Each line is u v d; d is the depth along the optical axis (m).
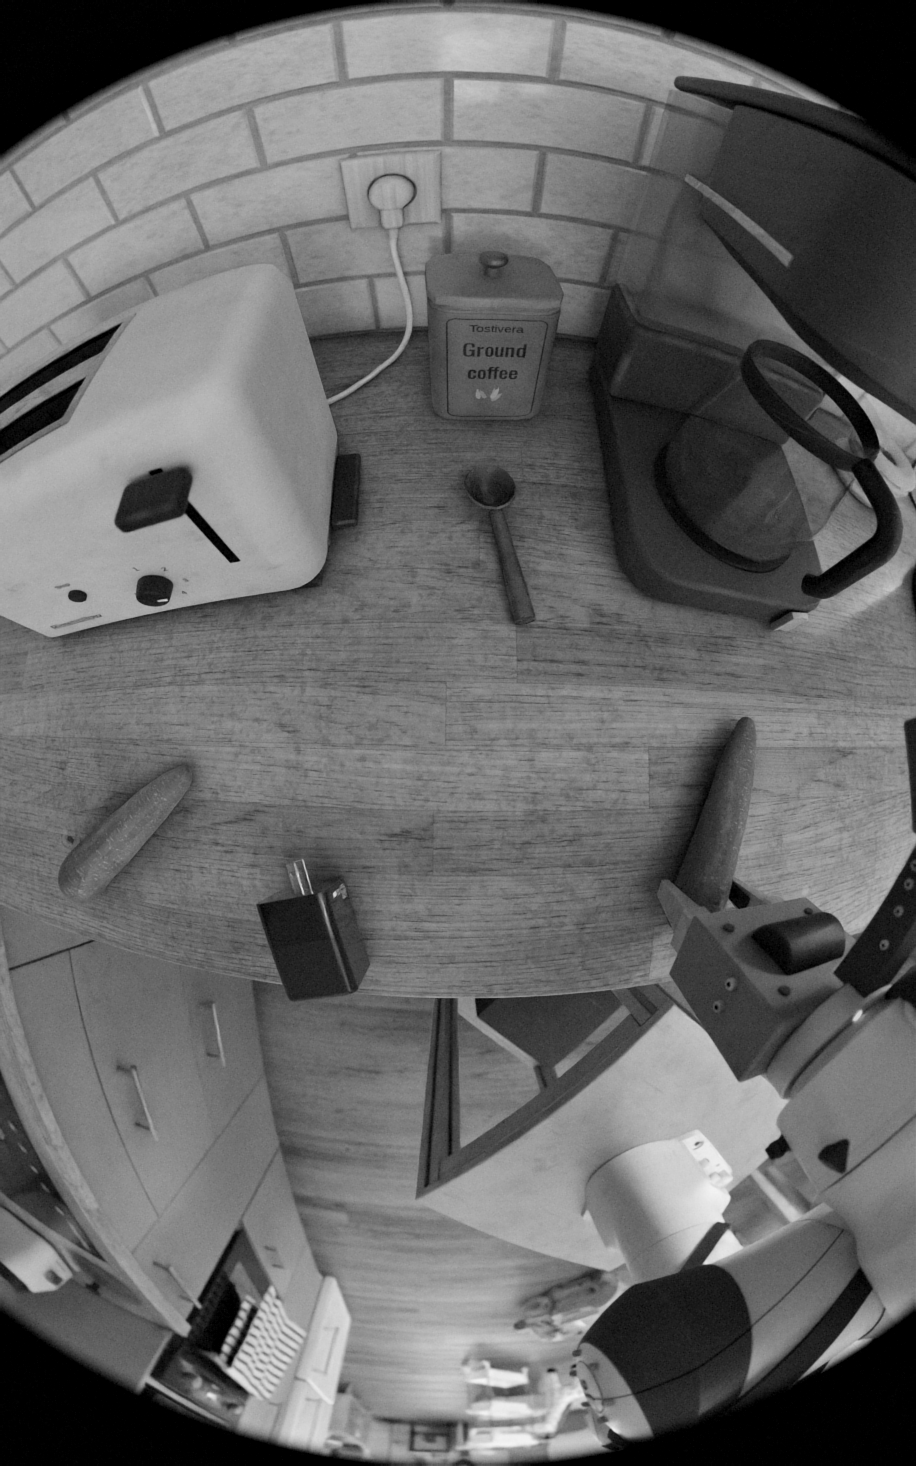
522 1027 0.875
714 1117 0.346
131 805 0.256
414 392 0.337
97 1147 0.317
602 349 0.284
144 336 0.130
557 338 0.353
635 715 0.298
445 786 0.291
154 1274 0.229
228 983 0.889
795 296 0.073
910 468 0.264
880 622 0.313
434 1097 0.560
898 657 0.309
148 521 0.147
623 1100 0.354
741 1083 0.352
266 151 0.108
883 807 0.289
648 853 0.286
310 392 0.225
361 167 0.143
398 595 0.308
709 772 0.293
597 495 0.322
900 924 0.103
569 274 0.267
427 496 0.320
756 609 0.285
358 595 0.308
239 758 0.292
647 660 0.303
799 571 0.274
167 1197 0.398
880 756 0.295
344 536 0.315
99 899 0.276
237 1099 0.790
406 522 0.316
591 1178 0.334
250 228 0.190
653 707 0.299
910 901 0.100
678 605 0.310
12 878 0.274
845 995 0.116
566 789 0.291
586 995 0.885
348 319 0.328
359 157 0.133
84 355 0.143
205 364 0.124
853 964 0.121
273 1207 0.750
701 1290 0.053
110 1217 0.248
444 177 0.163
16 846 0.279
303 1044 1.088
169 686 0.299
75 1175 0.236
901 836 0.285
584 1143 0.346
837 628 0.311
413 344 0.348
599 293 0.285
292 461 0.208
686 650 0.305
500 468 0.302
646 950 0.277
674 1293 0.056
